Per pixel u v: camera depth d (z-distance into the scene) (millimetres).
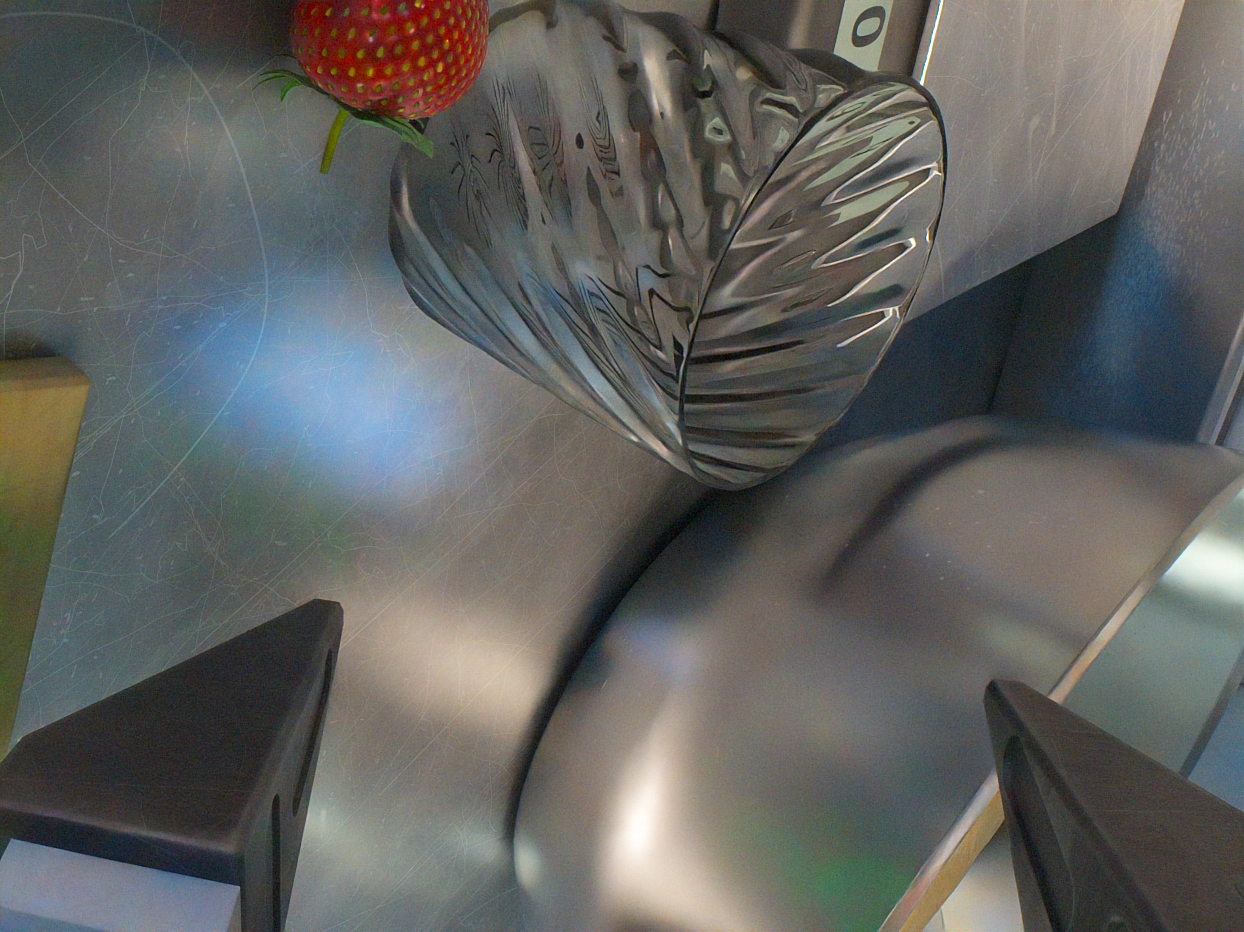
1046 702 142
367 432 322
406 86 235
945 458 370
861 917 295
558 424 367
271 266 283
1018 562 324
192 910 117
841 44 317
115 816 123
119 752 134
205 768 131
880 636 330
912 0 329
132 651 307
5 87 231
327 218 286
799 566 362
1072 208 429
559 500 383
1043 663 299
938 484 360
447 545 360
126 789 127
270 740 137
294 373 300
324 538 329
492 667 400
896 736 311
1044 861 127
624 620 414
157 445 285
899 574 340
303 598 334
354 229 292
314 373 303
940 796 295
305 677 152
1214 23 436
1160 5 409
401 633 365
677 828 345
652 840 351
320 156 278
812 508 382
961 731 300
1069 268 506
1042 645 302
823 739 324
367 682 366
